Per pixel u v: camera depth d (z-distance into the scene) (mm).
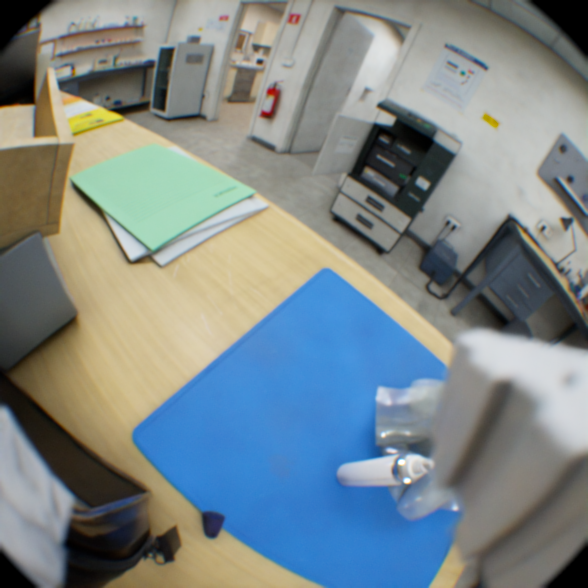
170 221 304
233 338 252
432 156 1323
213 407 204
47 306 155
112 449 152
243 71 3735
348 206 1927
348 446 214
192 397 203
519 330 1591
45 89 118
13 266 106
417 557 144
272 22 3389
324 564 135
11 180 72
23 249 109
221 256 313
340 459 204
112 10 1190
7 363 127
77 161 364
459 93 1330
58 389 158
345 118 1230
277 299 298
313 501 174
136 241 274
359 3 1159
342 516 169
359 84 3111
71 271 230
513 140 1262
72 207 287
